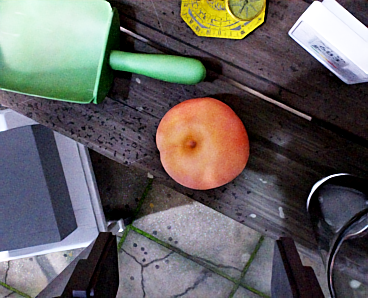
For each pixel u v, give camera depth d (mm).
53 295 760
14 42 373
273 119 356
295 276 145
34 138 925
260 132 359
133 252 1276
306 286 140
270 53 348
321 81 346
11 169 943
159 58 324
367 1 332
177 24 356
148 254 1270
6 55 372
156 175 378
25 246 966
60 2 347
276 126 356
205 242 1238
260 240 1215
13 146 934
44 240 957
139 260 1277
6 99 388
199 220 1231
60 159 1028
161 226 1251
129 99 371
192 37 355
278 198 365
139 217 1257
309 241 367
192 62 318
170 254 1260
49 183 950
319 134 352
